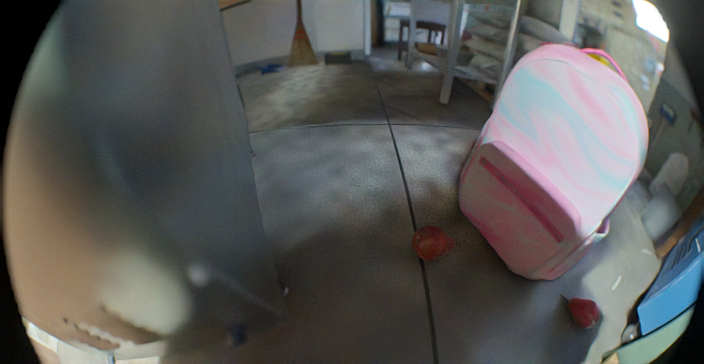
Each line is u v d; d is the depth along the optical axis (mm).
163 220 71
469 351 275
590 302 222
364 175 587
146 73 64
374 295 364
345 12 1374
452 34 674
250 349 286
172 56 98
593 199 180
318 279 387
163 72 86
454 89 1161
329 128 776
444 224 467
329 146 690
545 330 263
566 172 220
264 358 277
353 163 624
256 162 647
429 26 1257
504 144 323
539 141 253
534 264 286
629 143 99
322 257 420
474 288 357
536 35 612
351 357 287
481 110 944
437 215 486
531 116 250
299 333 315
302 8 1317
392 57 1861
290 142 719
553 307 292
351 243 442
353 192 543
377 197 530
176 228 81
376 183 564
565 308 280
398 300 356
